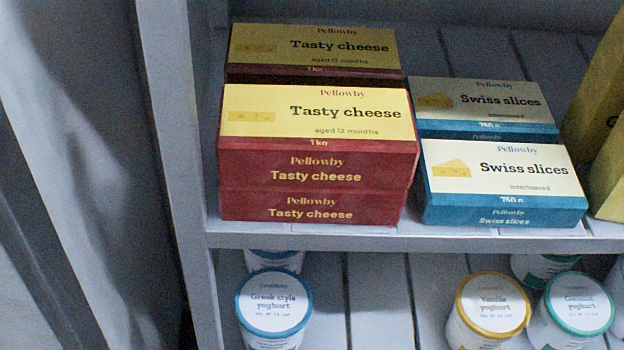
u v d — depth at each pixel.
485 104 0.737
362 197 0.624
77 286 0.708
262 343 0.909
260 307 0.908
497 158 0.675
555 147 0.690
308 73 0.647
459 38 0.907
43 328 0.645
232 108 0.603
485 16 0.949
